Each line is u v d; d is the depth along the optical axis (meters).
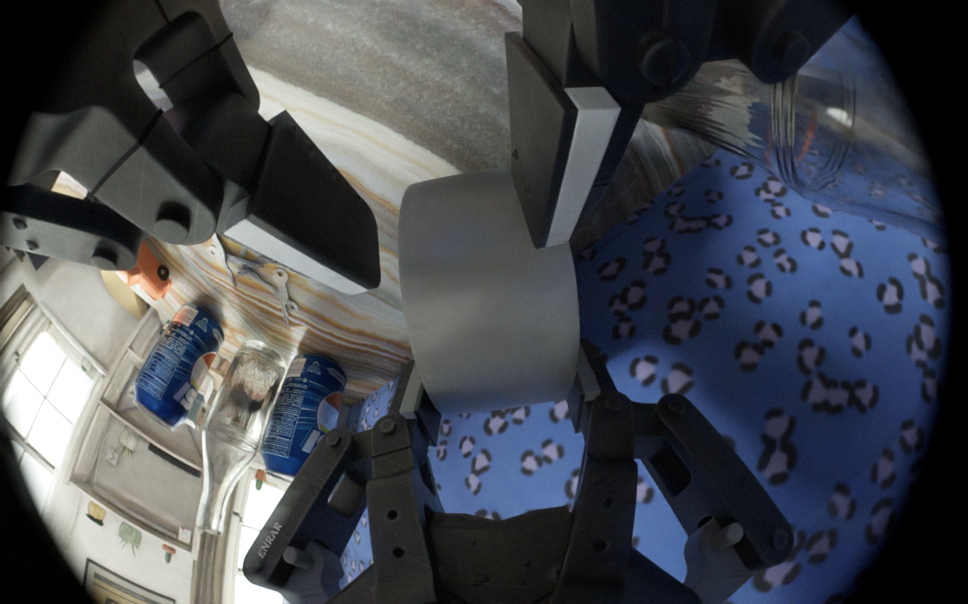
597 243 0.162
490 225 0.072
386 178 0.132
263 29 0.061
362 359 0.242
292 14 0.061
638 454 0.063
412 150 0.123
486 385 0.079
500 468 0.127
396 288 0.185
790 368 0.051
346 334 0.217
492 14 0.077
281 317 0.199
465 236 0.072
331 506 0.066
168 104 0.063
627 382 0.106
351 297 0.189
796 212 0.062
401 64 0.092
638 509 0.071
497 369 0.076
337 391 0.224
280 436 0.161
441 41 0.086
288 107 0.096
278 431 0.164
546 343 0.072
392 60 0.090
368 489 0.051
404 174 0.132
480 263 0.070
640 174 0.132
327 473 0.060
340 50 0.082
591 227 0.159
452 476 0.146
